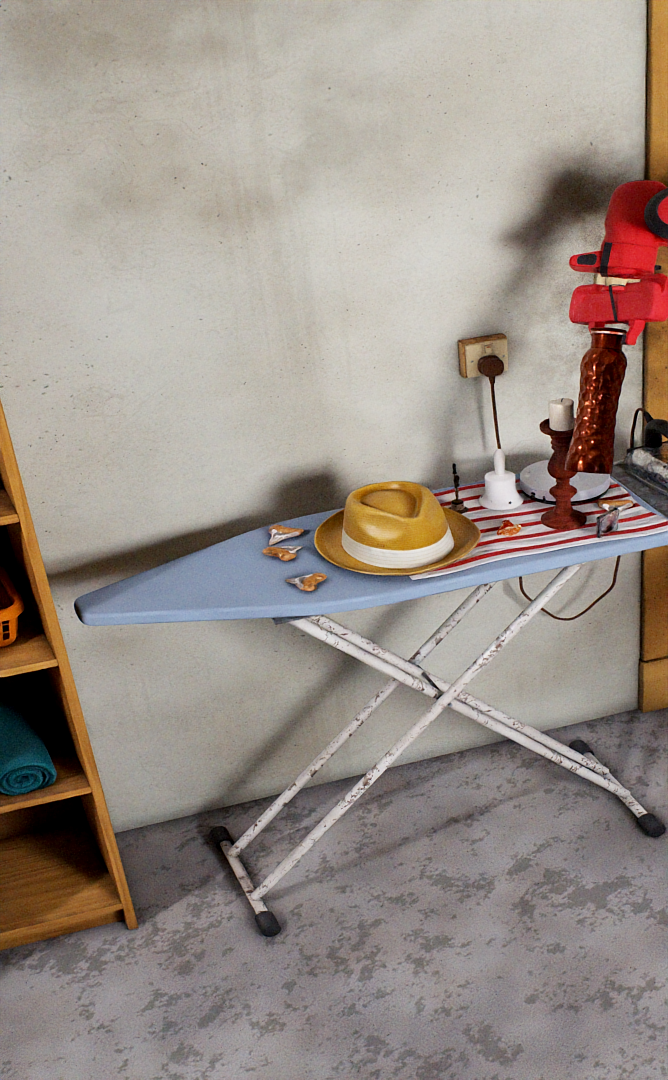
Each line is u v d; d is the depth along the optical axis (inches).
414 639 133.09
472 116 109.13
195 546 121.38
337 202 109.55
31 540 102.27
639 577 137.00
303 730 134.83
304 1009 115.29
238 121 104.31
